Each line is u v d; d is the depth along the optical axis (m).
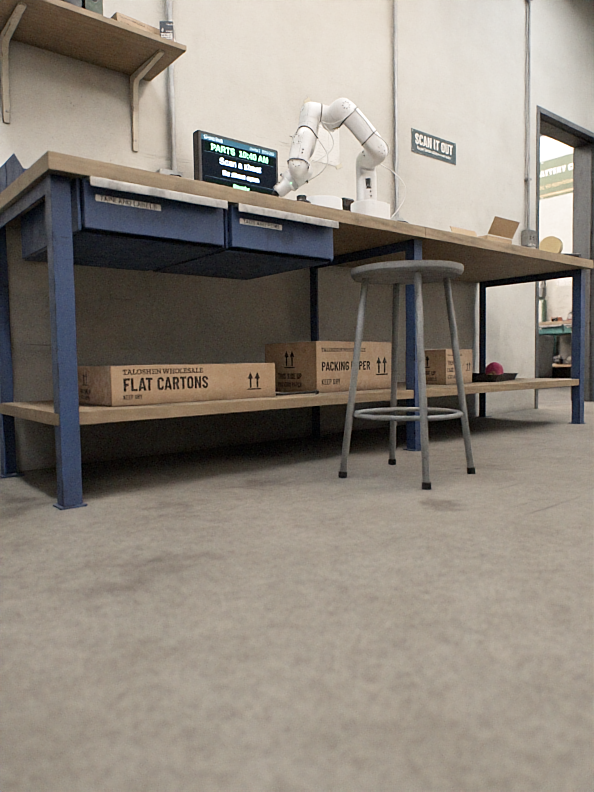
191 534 1.307
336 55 3.023
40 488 1.827
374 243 2.479
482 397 3.808
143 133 2.389
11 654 0.776
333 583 1.004
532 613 0.873
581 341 3.316
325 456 2.347
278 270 2.260
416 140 3.428
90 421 1.601
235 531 1.324
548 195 9.528
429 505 1.530
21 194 1.685
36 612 0.907
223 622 0.860
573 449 2.416
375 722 0.616
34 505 1.605
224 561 1.125
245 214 1.852
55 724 0.623
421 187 3.473
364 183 2.315
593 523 1.338
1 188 1.977
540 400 5.214
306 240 2.010
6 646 0.798
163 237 1.684
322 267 2.832
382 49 3.230
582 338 3.323
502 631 0.817
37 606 0.929
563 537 1.238
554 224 9.479
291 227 1.968
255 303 2.761
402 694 0.667
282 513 1.475
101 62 2.237
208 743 0.587
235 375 2.014
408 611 0.887
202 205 1.756
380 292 3.286
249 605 0.919
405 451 2.440
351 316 3.153
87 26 1.998
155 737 0.598
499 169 3.967
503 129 3.980
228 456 2.389
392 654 0.758
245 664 0.740
